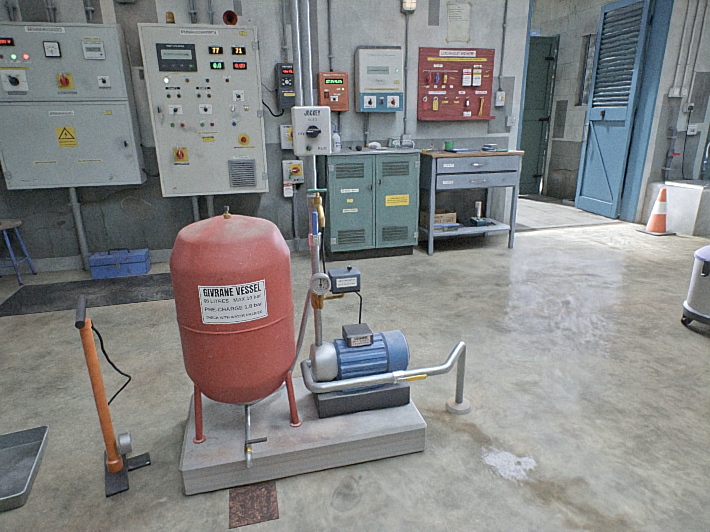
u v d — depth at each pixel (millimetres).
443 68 3985
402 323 2673
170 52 3187
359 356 1635
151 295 3151
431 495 1457
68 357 2351
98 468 1594
